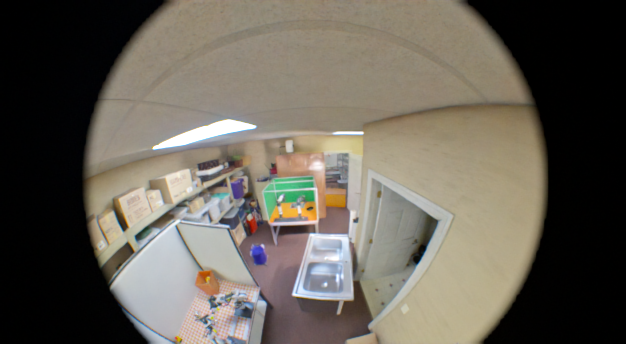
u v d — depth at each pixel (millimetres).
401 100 479
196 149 2375
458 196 397
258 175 4229
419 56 150
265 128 1432
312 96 514
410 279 649
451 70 138
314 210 3319
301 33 140
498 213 164
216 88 274
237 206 3129
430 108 488
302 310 1358
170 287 539
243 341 510
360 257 1761
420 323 368
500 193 164
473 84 130
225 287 1147
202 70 164
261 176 3961
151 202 775
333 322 1233
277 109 682
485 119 196
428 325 295
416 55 151
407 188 802
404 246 1673
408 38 110
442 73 171
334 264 1636
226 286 1167
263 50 173
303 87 407
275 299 1636
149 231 695
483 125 215
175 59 84
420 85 285
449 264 375
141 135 278
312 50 196
